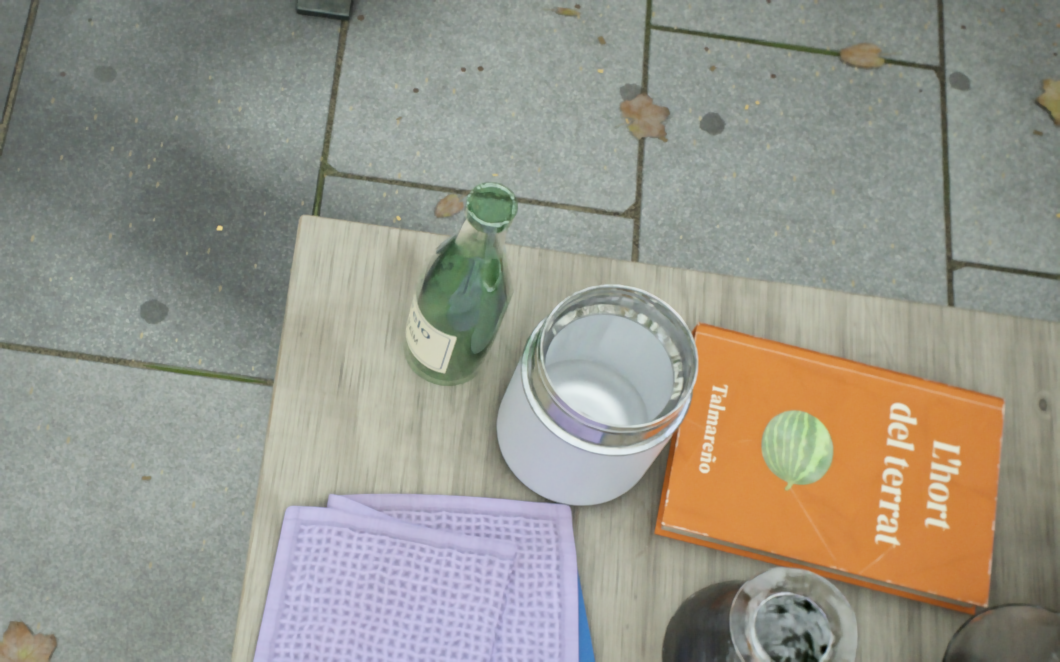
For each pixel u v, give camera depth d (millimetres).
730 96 2093
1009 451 1071
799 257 2004
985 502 1033
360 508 1008
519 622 983
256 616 985
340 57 2071
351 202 1984
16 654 1724
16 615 1743
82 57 2037
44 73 2023
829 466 1035
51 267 1915
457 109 2051
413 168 2011
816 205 2036
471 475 1034
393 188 1996
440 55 2083
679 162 2046
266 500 1016
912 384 1063
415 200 1992
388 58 2075
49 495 1801
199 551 1789
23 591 1755
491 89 2068
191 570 1780
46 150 1979
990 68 2145
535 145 2039
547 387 926
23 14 2057
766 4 2158
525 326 1080
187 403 1859
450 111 2049
